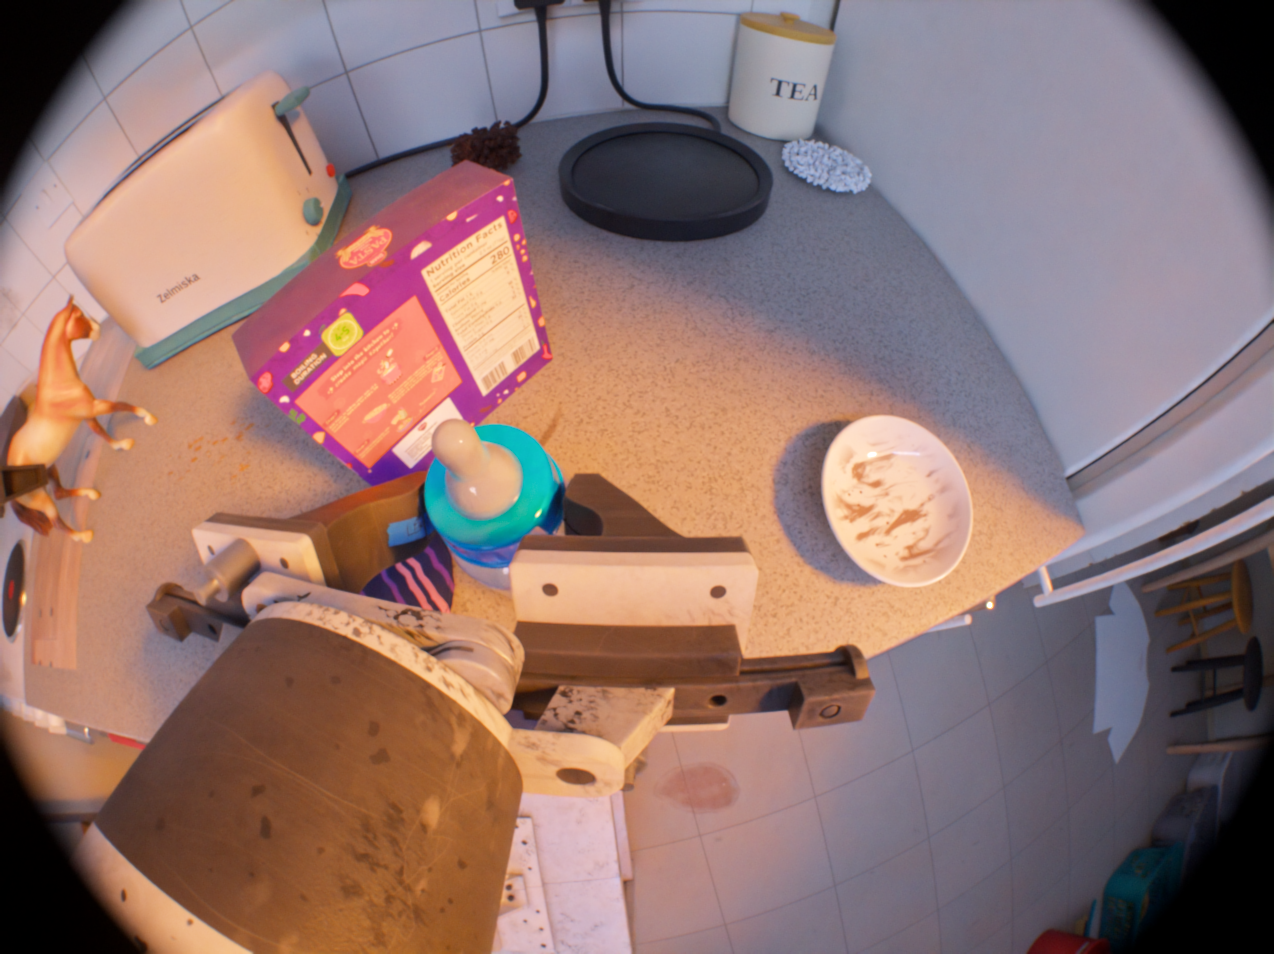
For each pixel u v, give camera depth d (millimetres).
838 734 949
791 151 368
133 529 222
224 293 265
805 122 387
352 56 276
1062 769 810
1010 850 724
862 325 295
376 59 292
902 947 634
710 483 245
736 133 414
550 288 304
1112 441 209
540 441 254
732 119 417
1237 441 99
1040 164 197
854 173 354
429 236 149
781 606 218
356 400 171
